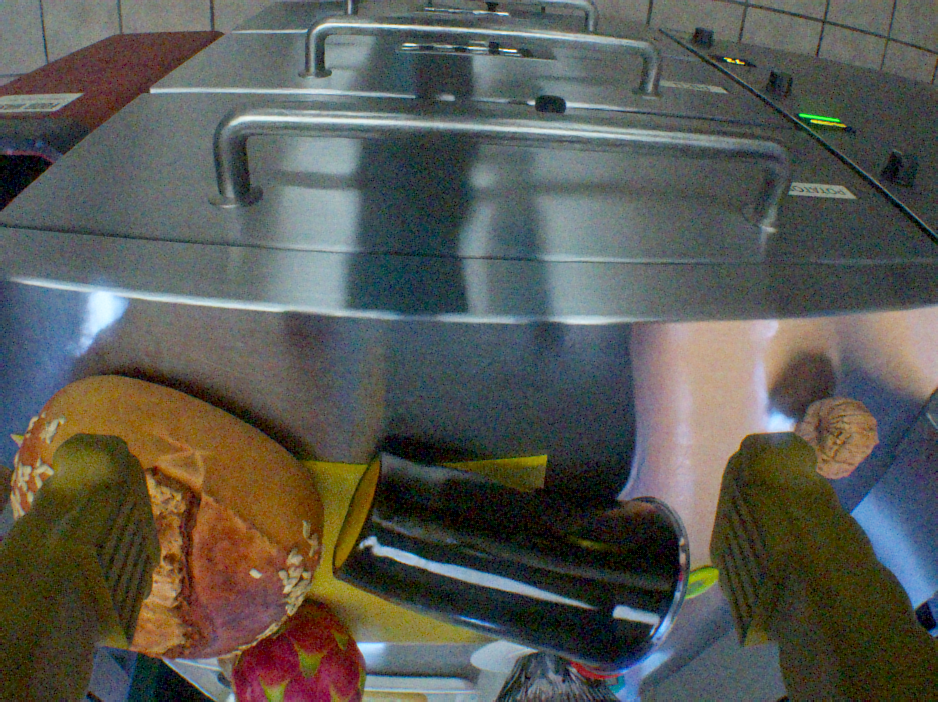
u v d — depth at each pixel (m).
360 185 0.320
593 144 0.282
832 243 0.294
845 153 0.445
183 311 0.208
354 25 0.476
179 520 0.177
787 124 0.487
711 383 0.233
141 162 0.329
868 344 0.230
